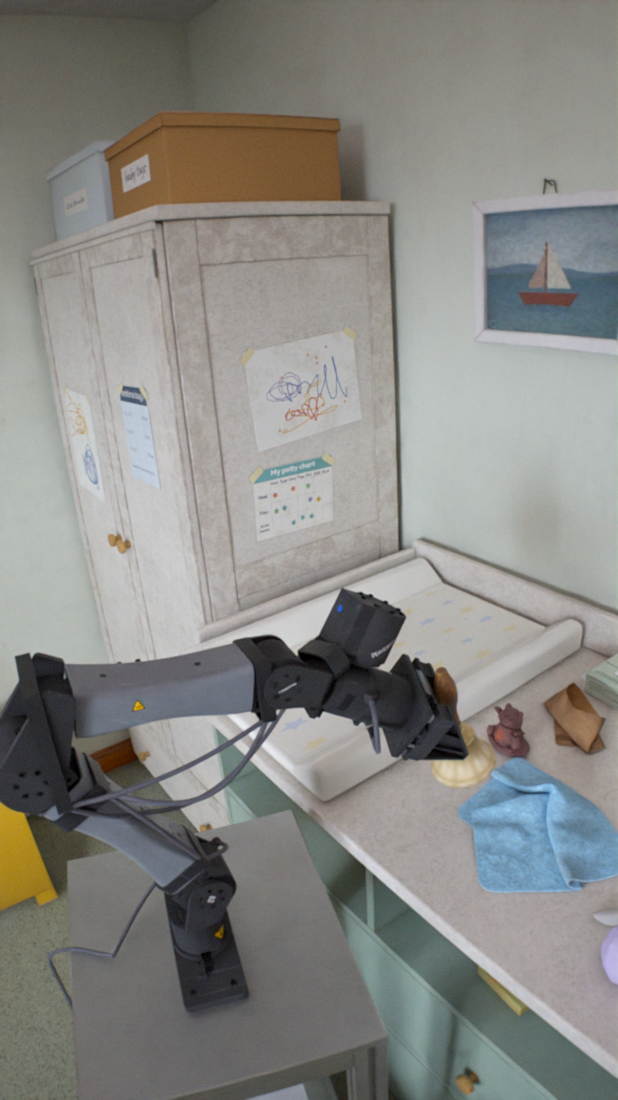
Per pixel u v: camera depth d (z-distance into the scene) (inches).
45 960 65.33
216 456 51.59
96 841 81.56
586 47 36.46
